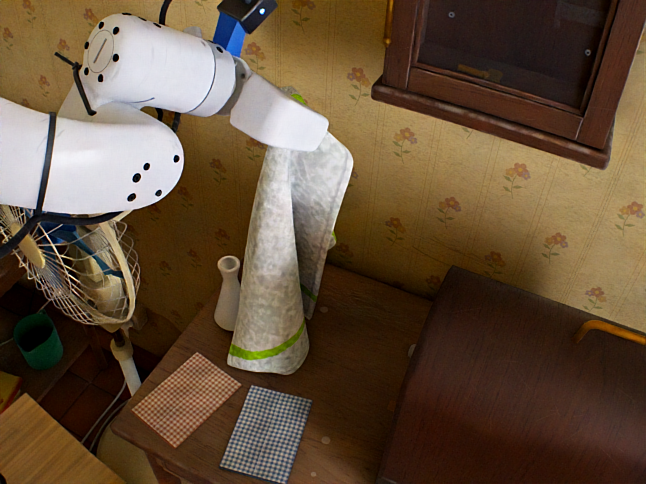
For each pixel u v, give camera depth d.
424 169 0.948
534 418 0.614
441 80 0.693
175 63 0.519
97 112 0.506
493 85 0.671
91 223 0.492
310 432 0.898
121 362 1.310
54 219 0.456
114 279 1.138
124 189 0.474
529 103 0.662
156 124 0.492
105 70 0.489
